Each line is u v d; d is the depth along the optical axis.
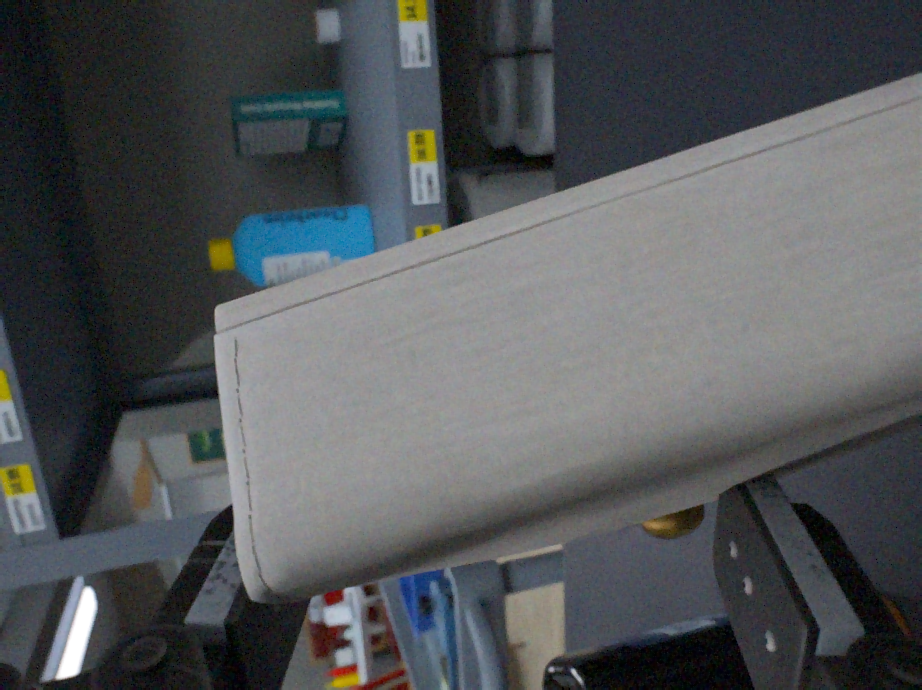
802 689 0.092
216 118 0.947
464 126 1.039
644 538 0.502
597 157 0.489
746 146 0.092
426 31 0.586
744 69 0.339
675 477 0.093
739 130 0.349
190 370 1.027
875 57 0.271
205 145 0.952
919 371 0.083
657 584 0.493
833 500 0.324
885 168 0.086
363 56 0.695
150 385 1.010
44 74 0.871
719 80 0.358
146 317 0.991
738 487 0.115
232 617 0.093
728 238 0.087
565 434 0.084
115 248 0.956
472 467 0.085
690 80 0.380
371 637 6.859
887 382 0.083
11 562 0.610
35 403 0.697
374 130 0.695
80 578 6.200
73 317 0.889
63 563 0.623
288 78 0.957
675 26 0.386
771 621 0.100
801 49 0.305
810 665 0.090
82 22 0.877
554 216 0.093
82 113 0.903
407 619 1.471
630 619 0.542
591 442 0.084
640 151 0.436
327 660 6.779
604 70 0.463
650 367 0.084
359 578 0.100
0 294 0.645
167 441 6.942
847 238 0.085
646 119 0.425
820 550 0.107
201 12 0.908
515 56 0.955
